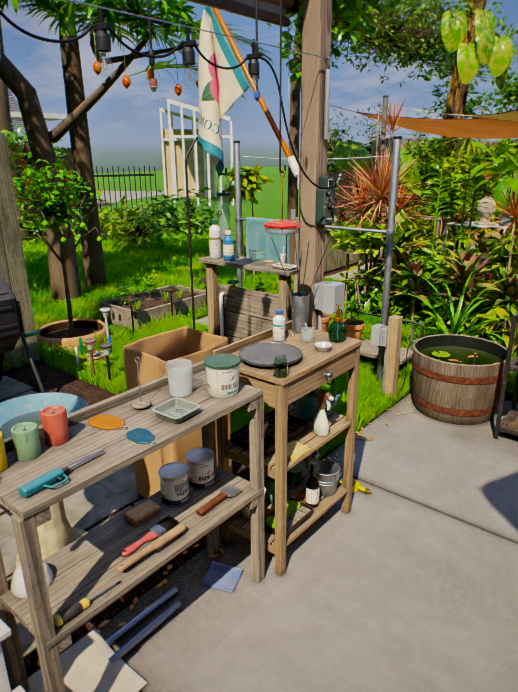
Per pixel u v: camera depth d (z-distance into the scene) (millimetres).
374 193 5311
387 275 3672
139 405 1776
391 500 2712
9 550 2388
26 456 1487
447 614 2043
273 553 2229
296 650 1900
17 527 1295
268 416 2218
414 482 2859
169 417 1672
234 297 2882
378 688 1763
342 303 2481
